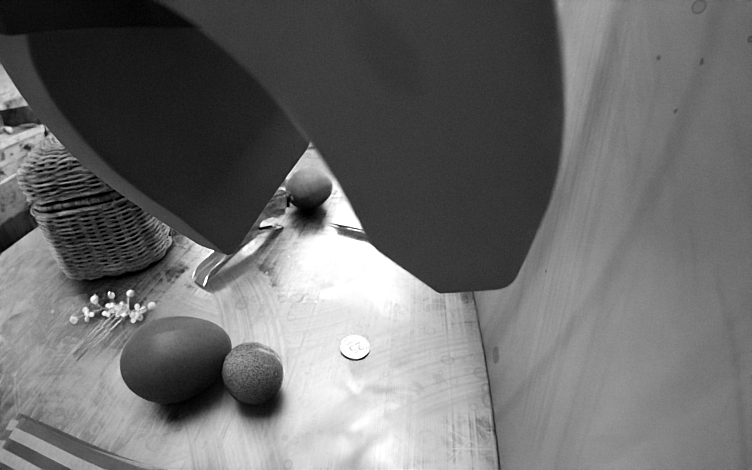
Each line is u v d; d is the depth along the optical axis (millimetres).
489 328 243
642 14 85
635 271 94
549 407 132
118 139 51
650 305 83
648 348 80
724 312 54
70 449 126
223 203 80
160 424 164
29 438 120
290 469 156
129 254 265
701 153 66
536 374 153
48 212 220
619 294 101
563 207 154
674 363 67
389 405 199
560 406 123
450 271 53
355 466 162
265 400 176
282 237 358
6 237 1231
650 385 75
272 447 166
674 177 77
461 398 205
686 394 60
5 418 128
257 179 94
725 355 50
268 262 318
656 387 72
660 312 78
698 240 66
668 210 80
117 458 133
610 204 113
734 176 54
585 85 133
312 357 228
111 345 206
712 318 57
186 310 251
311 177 385
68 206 217
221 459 154
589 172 131
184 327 174
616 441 81
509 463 153
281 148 103
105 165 51
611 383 94
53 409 148
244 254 326
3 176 860
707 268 62
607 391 95
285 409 190
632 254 97
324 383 210
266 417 183
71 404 156
